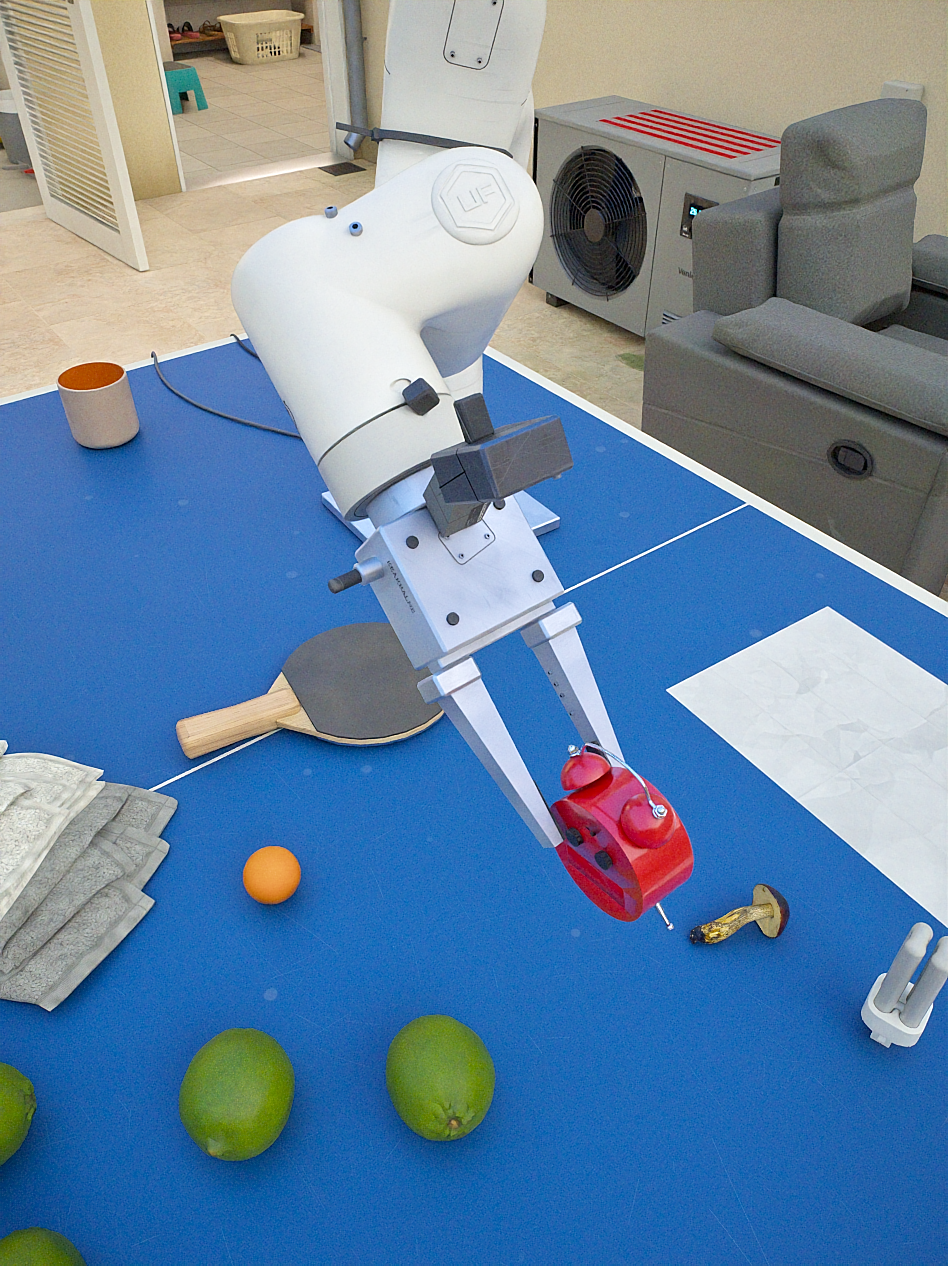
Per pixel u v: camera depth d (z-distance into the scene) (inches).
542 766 30.21
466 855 27.63
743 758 30.44
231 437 46.42
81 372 45.64
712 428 82.73
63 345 126.35
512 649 34.48
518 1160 21.33
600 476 43.55
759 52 115.75
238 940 25.55
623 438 46.22
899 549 73.42
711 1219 20.42
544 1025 23.72
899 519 72.31
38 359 123.08
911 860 27.42
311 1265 19.80
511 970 24.86
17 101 153.69
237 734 30.51
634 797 16.68
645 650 34.42
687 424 84.76
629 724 31.60
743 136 111.76
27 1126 20.88
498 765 17.52
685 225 110.17
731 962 25.01
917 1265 19.76
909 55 101.91
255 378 51.33
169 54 271.54
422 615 17.13
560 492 42.52
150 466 44.36
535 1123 21.94
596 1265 19.78
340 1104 22.28
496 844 27.92
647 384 86.45
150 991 24.45
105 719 31.86
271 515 41.19
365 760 30.43
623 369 120.23
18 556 38.96
